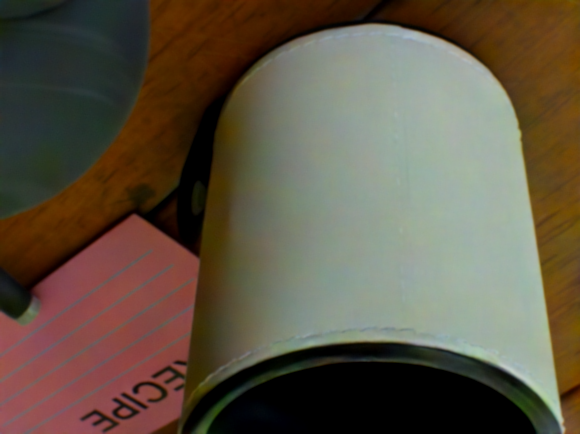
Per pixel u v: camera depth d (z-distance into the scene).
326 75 0.261
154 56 0.286
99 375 0.379
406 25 0.275
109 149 0.309
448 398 0.278
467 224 0.232
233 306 0.227
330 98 0.255
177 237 0.333
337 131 0.246
